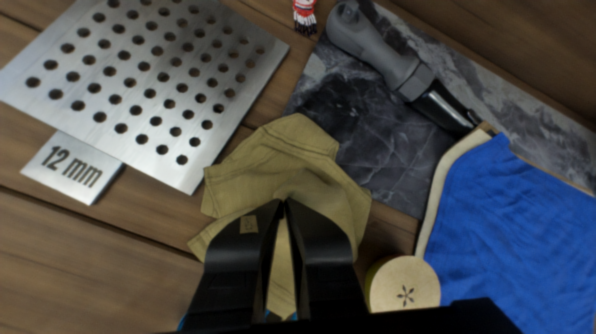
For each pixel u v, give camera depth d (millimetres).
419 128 230
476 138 202
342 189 176
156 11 186
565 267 237
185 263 165
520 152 256
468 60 262
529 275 226
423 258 205
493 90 263
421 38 251
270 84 204
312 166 183
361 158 209
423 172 222
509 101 266
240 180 165
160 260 162
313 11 228
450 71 253
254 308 57
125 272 156
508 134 257
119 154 163
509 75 278
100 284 151
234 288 58
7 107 156
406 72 193
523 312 219
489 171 234
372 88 225
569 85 262
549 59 244
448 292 204
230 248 64
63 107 160
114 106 167
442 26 256
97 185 156
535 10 208
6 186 150
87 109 163
